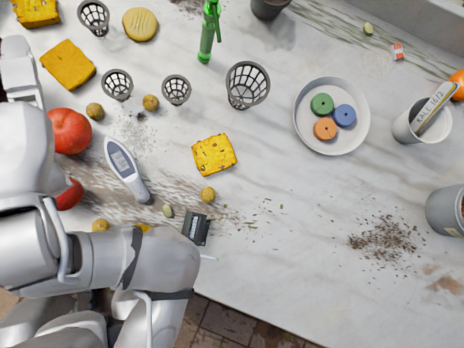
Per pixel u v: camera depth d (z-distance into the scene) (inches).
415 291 32.41
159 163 30.18
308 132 32.34
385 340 31.55
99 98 30.00
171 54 31.29
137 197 28.54
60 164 28.97
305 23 33.48
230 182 30.92
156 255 16.44
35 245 12.42
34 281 13.20
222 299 29.83
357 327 31.30
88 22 30.50
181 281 17.64
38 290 14.01
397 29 34.81
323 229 31.74
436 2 31.07
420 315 32.25
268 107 32.13
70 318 31.81
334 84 33.04
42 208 13.09
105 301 59.75
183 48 31.50
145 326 17.65
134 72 30.65
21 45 15.36
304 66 33.04
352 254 31.90
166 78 29.00
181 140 30.66
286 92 32.53
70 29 30.22
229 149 30.38
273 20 33.03
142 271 16.16
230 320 62.49
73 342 23.23
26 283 13.90
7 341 32.20
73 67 29.10
